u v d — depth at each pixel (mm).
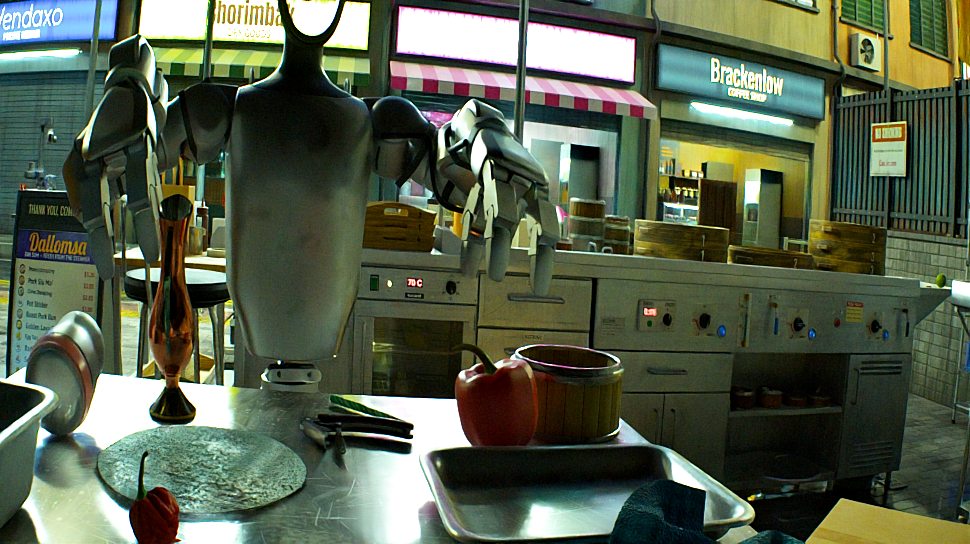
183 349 705
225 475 582
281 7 955
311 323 986
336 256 993
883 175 6296
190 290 1964
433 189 1039
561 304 2960
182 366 713
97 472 537
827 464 3380
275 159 940
